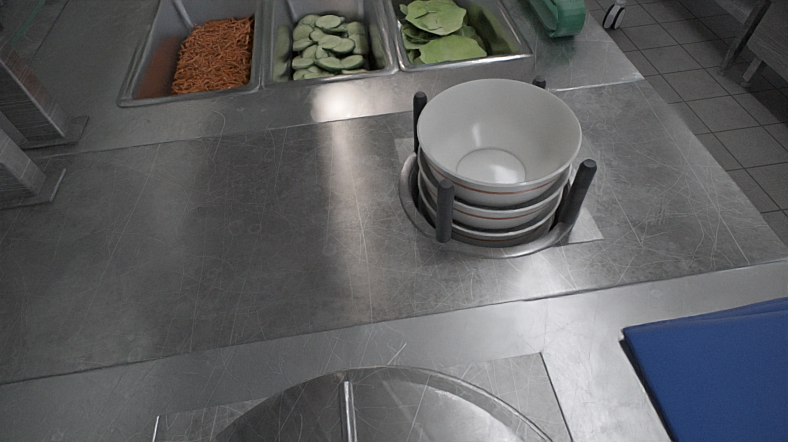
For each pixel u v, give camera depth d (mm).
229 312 373
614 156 465
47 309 383
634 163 457
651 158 460
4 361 356
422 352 345
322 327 361
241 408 325
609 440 302
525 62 574
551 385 326
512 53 583
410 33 729
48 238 430
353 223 425
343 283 385
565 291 372
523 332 351
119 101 555
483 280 381
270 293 382
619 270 382
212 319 370
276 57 626
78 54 630
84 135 522
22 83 463
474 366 337
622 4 2184
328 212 435
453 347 346
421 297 374
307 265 398
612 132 487
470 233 405
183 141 508
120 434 318
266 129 516
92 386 340
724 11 2315
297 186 458
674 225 408
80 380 343
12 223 444
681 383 314
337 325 362
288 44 733
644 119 497
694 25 2249
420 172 451
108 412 328
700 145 469
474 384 329
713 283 371
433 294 375
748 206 418
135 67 599
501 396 323
